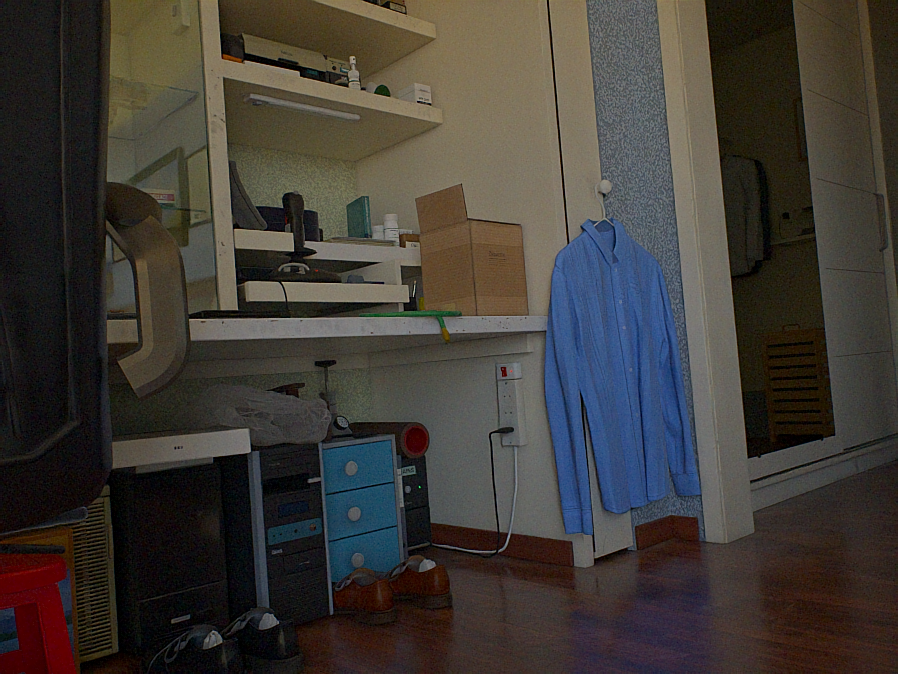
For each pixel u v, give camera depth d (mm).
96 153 691
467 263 1987
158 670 1402
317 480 1727
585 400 1993
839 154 3296
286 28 2214
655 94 2263
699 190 2197
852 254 3298
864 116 3529
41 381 648
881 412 3364
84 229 684
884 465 3268
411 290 2478
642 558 2047
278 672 1392
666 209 2247
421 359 2412
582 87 2159
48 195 649
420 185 2432
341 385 2572
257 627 1548
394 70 2511
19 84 627
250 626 1454
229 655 1324
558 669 1342
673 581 1815
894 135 4310
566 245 2053
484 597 1804
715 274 2217
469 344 2253
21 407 639
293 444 1753
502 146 2170
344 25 2224
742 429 2244
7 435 632
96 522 1570
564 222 2055
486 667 1376
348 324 1609
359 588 1702
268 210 2048
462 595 1834
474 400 2280
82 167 679
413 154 2453
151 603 1552
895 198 4315
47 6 645
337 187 2629
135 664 1533
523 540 2132
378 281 2241
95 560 1562
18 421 636
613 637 1477
